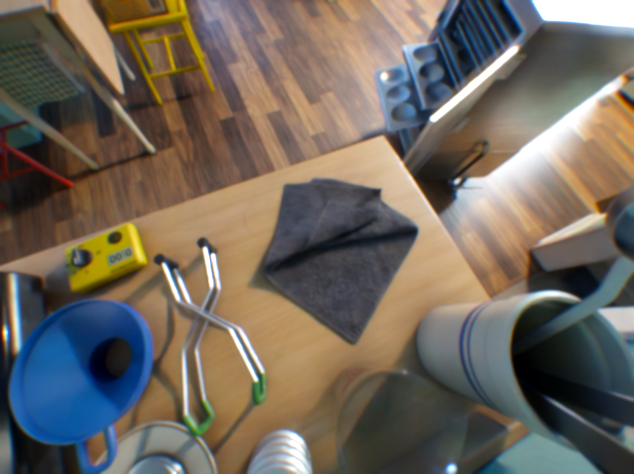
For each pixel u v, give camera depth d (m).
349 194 0.379
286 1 1.960
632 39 0.671
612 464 0.127
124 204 1.289
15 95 0.860
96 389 0.263
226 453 0.276
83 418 0.240
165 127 1.471
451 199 1.410
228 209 0.378
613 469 0.127
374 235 0.364
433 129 0.611
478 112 0.908
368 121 1.573
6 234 1.200
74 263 0.311
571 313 0.206
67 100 1.503
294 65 1.710
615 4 0.660
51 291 0.323
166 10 1.133
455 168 1.268
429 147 0.846
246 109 1.551
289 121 1.537
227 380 0.300
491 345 0.199
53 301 0.319
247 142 1.465
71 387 0.257
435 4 2.067
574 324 0.218
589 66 0.748
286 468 0.218
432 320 0.307
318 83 1.663
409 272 0.360
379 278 0.352
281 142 1.479
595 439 0.137
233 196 0.386
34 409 0.234
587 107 1.746
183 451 0.261
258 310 0.330
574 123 1.681
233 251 0.356
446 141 1.059
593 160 1.576
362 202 0.374
